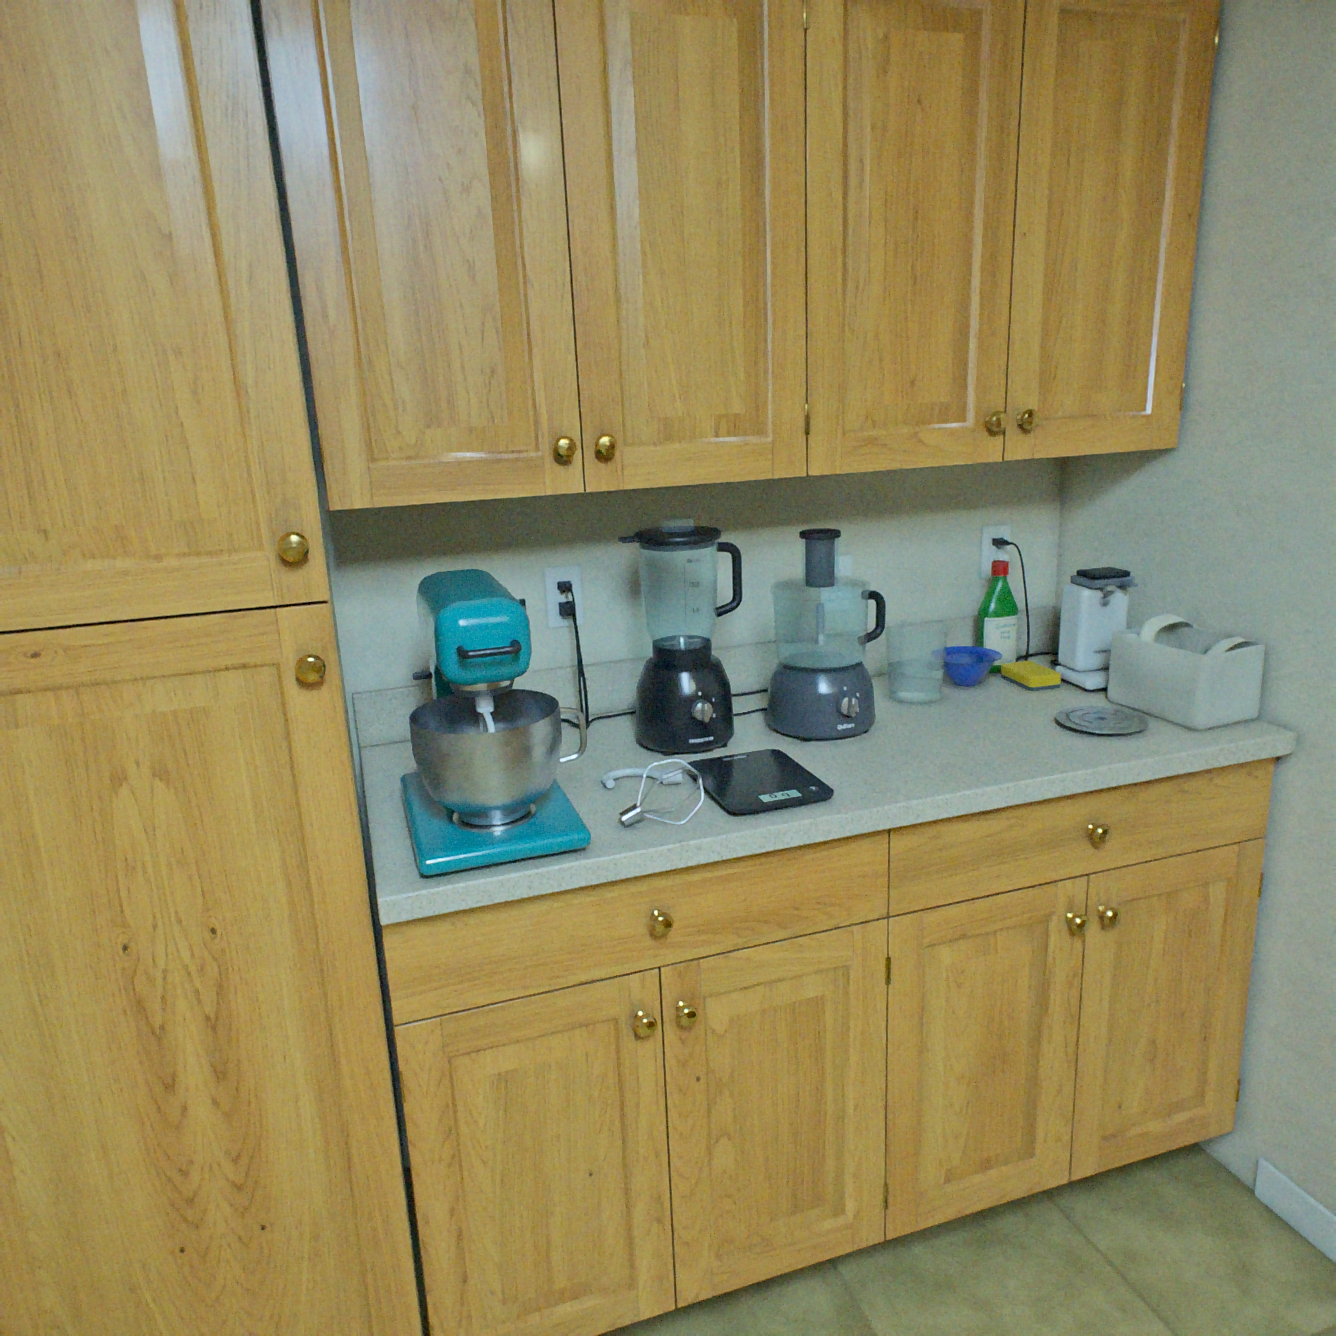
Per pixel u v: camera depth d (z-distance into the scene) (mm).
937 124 1608
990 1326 1708
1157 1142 1913
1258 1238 1861
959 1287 1781
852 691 1760
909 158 1606
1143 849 1731
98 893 1216
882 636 2147
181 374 1117
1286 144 1643
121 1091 1280
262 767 1243
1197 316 1839
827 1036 1614
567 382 1518
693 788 1599
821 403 1654
